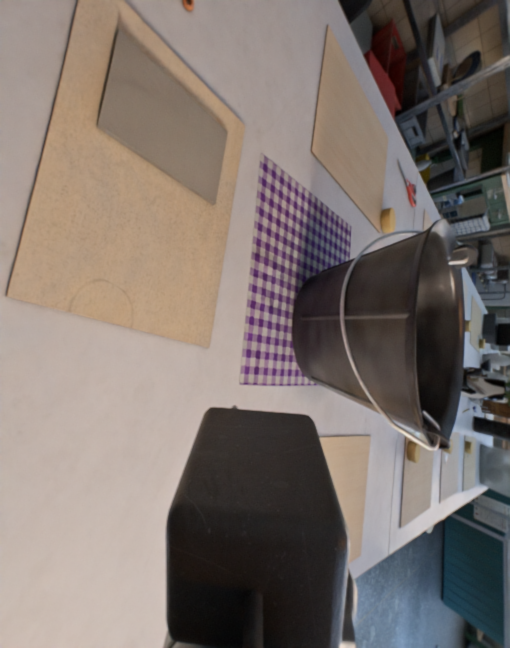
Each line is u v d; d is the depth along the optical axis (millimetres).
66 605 323
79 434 329
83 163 326
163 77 384
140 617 380
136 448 374
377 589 2735
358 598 2465
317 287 560
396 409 430
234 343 490
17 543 293
